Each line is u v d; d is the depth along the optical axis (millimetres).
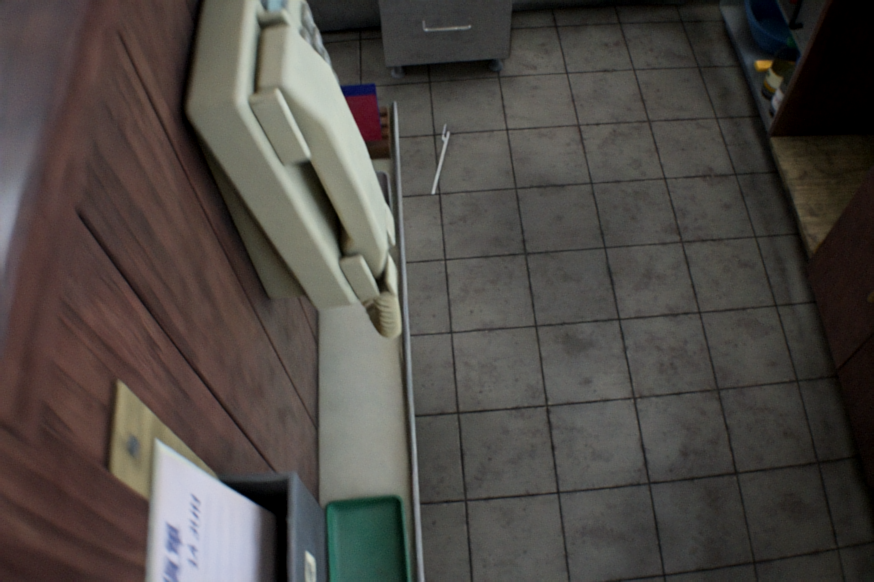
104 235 277
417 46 2092
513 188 2041
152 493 291
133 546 266
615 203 2005
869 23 1615
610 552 1580
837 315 1647
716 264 1904
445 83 2232
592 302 1868
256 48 398
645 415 1723
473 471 1680
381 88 2233
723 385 1748
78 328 250
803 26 1762
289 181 429
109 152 286
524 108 2174
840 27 1628
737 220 1965
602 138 2111
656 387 1755
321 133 413
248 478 382
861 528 1564
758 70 2020
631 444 1692
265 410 519
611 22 2335
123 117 301
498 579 1565
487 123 2152
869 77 1775
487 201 2024
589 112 2158
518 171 2067
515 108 2175
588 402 1745
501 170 2071
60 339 236
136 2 319
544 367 1792
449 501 1650
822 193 1880
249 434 470
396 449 716
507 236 1969
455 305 1880
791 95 1830
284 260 496
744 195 2003
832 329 1674
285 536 410
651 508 1620
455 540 1609
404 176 2074
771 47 2065
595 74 2229
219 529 337
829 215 1847
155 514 288
